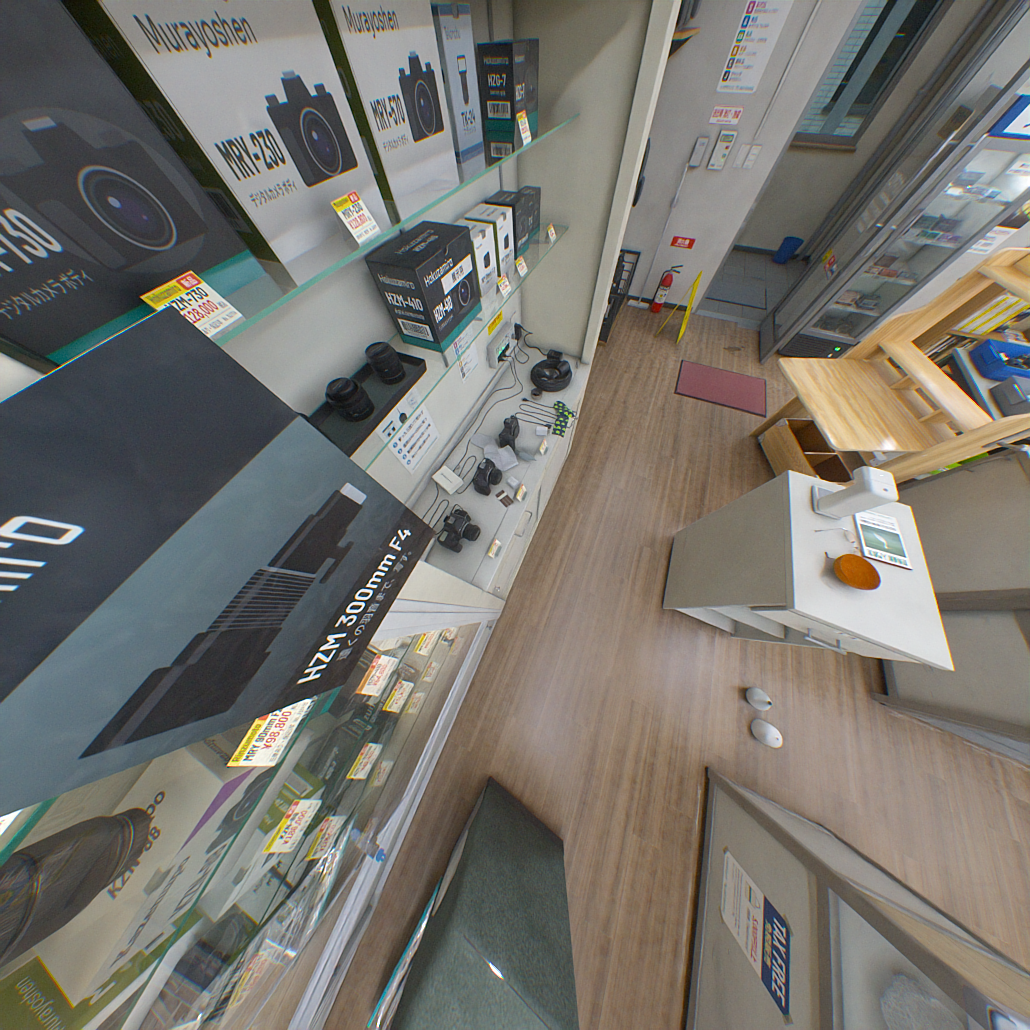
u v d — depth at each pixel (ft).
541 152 2.613
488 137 2.265
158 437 0.331
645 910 3.553
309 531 0.585
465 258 1.807
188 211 0.756
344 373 1.841
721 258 8.582
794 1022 2.265
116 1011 1.001
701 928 3.310
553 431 3.666
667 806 4.018
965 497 4.306
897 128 8.489
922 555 2.772
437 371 2.774
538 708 4.624
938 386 4.143
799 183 10.354
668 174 7.543
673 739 4.384
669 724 4.476
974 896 3.497
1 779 0.304
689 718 4.506
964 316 7.015
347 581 0.759
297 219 0.988
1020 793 3.943
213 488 0.401
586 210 2.850
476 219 2.153
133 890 0.976
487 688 4.777
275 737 1.018
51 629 0.304
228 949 1.561
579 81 2.174
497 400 3.994
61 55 0.529
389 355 1.639
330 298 1.588
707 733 4.407
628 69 2.038
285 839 1.363
